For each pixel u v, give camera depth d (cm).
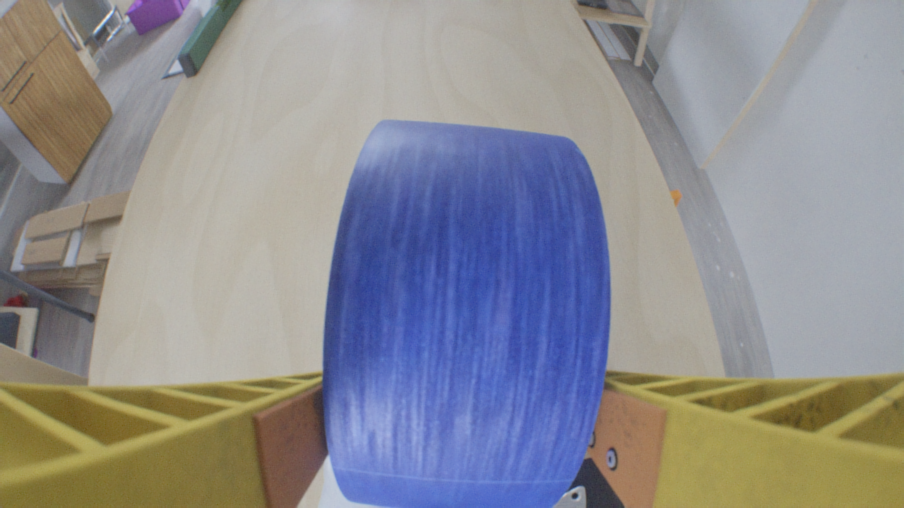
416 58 50.9
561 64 51.6
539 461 6.6
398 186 7.3
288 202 39.5
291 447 5.2
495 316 6.5
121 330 31.8
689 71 147.3
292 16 57.7
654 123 166.6
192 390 5.1
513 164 7.9
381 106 46.2
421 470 6.7
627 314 35.0
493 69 50.2
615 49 190.2
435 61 50.6
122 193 119.5
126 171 147.4
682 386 5.7
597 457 6.4
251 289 34.9
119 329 31.8
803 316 99.1
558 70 50.9
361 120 45.0
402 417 6.4
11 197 141.3
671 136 163.5
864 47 55.7
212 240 37.2
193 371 30.8
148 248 36.4
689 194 148.1
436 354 6.3
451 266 6.6
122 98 175.3
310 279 35.7
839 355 80.0
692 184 150.8
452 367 6.3
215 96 47.9
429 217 7.0
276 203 39.4
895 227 58.0
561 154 8.5
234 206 39.2
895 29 40.6
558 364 6.4
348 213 6.9
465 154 8.1
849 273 77.9
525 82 49.1
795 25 79.1
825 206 87.4
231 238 37.4
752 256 128.0
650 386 5.8
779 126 104.1
